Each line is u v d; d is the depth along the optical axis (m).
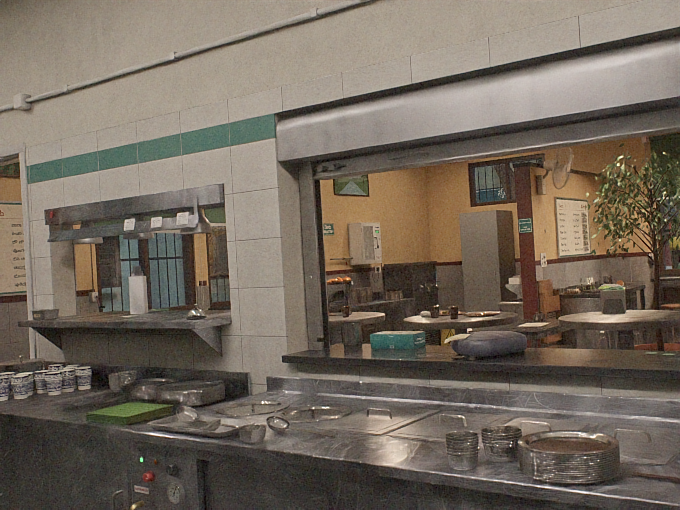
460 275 10.504
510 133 2.641
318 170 3.096
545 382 2.426
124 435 2.497
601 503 1.579
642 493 1.569
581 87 2.341
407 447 2.057
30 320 3.838
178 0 3.385
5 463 3.204
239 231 3.198
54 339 3.929
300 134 3.001
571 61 2.373
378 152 2.962
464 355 2.627
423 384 2.691
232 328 3.238
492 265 9.671
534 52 2.417
